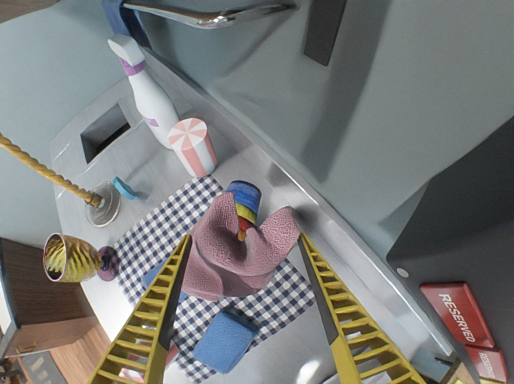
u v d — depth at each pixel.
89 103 0.509
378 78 0.106
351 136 0.167
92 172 0.395
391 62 0.090
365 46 0.095
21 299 0.348
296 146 0.255
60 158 0.414
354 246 0.264
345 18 0.089
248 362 0.269
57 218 0.685
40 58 0.238
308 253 0.118
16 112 0.267
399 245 0.090
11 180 0.362
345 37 0.101
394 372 0.051
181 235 0.347
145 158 0.407
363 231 0.251
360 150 0.169
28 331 0.313
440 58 0.061
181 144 0.299
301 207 0.335
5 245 0.390
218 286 0.137
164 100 0.298
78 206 0.362
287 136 0.256
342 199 0.248
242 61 0.210
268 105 0.239
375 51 0.093
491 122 0.055
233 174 0.394
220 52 0.228
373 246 0.252
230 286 0.133
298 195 0.312
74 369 0.742
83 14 0.251
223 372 0.240
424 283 0.073
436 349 0.203
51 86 0.338
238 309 0.304
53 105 0.388
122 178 0.389
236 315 0.289
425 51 0.066
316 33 0.110
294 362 0.269
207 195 0.376
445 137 0.090
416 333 0.245
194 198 0.374
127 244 0.336
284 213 0.134
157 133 0.355
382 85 0.108
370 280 0.288
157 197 0.374
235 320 0.277
